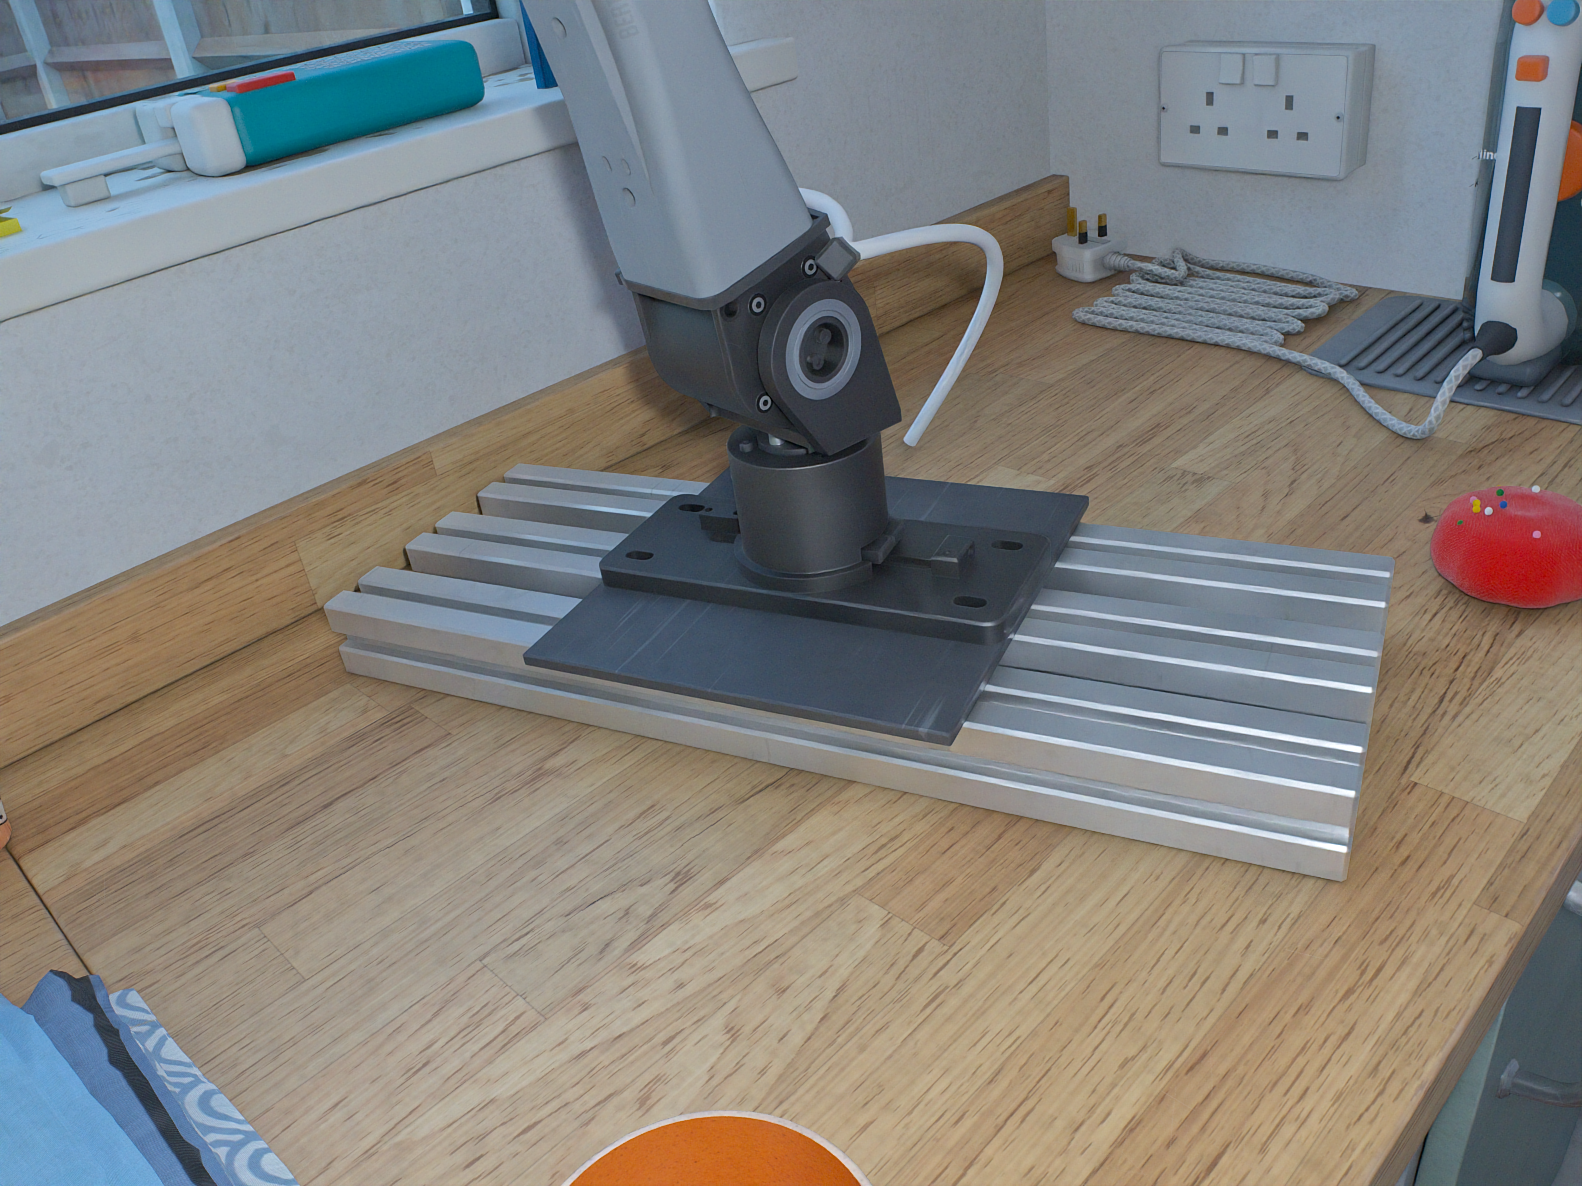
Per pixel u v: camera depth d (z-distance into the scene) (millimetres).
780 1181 290
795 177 859
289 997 436
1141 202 1015
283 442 657
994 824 469
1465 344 791
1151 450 721
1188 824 436
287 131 621
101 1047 393
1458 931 397
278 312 635
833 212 473
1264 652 472
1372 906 411
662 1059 394
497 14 842
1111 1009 389
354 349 670
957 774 473
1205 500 662
